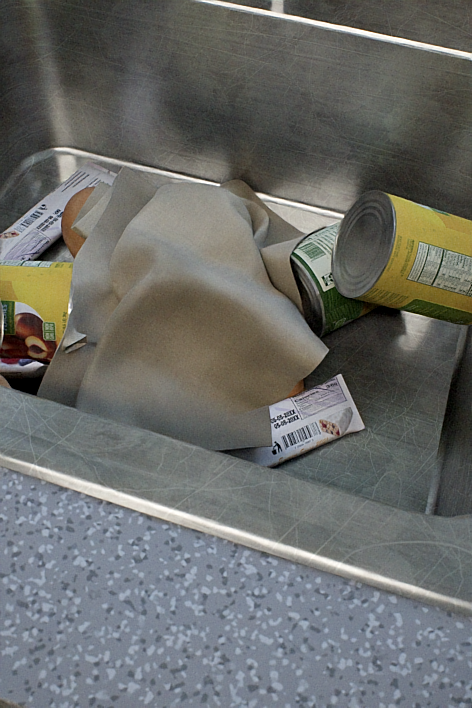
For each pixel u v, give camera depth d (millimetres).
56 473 340
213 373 558
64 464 342
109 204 591
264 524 328
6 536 325
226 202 579
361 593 316
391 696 292
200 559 322
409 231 495
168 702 288
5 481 340
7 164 700
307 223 687
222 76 627
